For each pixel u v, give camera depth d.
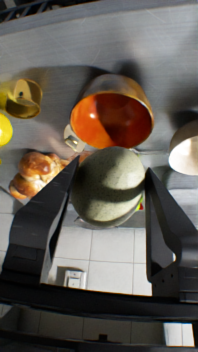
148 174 0.159
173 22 0.216
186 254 0.103
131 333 0.572
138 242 0.702
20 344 0.596
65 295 0.090
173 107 0.324
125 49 0.251
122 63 0.268
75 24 0.228
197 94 0.297
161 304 0.094
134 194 0.147
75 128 0.295
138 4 0.213
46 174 0.444
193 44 0.234
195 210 0.628
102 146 0.324
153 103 0.322
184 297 0.097
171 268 0.111
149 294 0.616
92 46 0.251
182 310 0.093
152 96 0.310
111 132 0.334
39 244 0.098
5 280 0.089
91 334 0.588
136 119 0.318
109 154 0.145
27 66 0.281
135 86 0.247
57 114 0.361
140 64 0.267
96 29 0.232
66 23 0.228
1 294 0.085
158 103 0.321
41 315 0.638
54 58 0.269
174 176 0.454
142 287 0.630
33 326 0.625
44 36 0.242
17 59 0.272
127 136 0.324
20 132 0.412
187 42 0.233
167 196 0.140
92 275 0.676
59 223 0.139
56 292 0.093
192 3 0.197
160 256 0.141
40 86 0.311
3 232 0.811
